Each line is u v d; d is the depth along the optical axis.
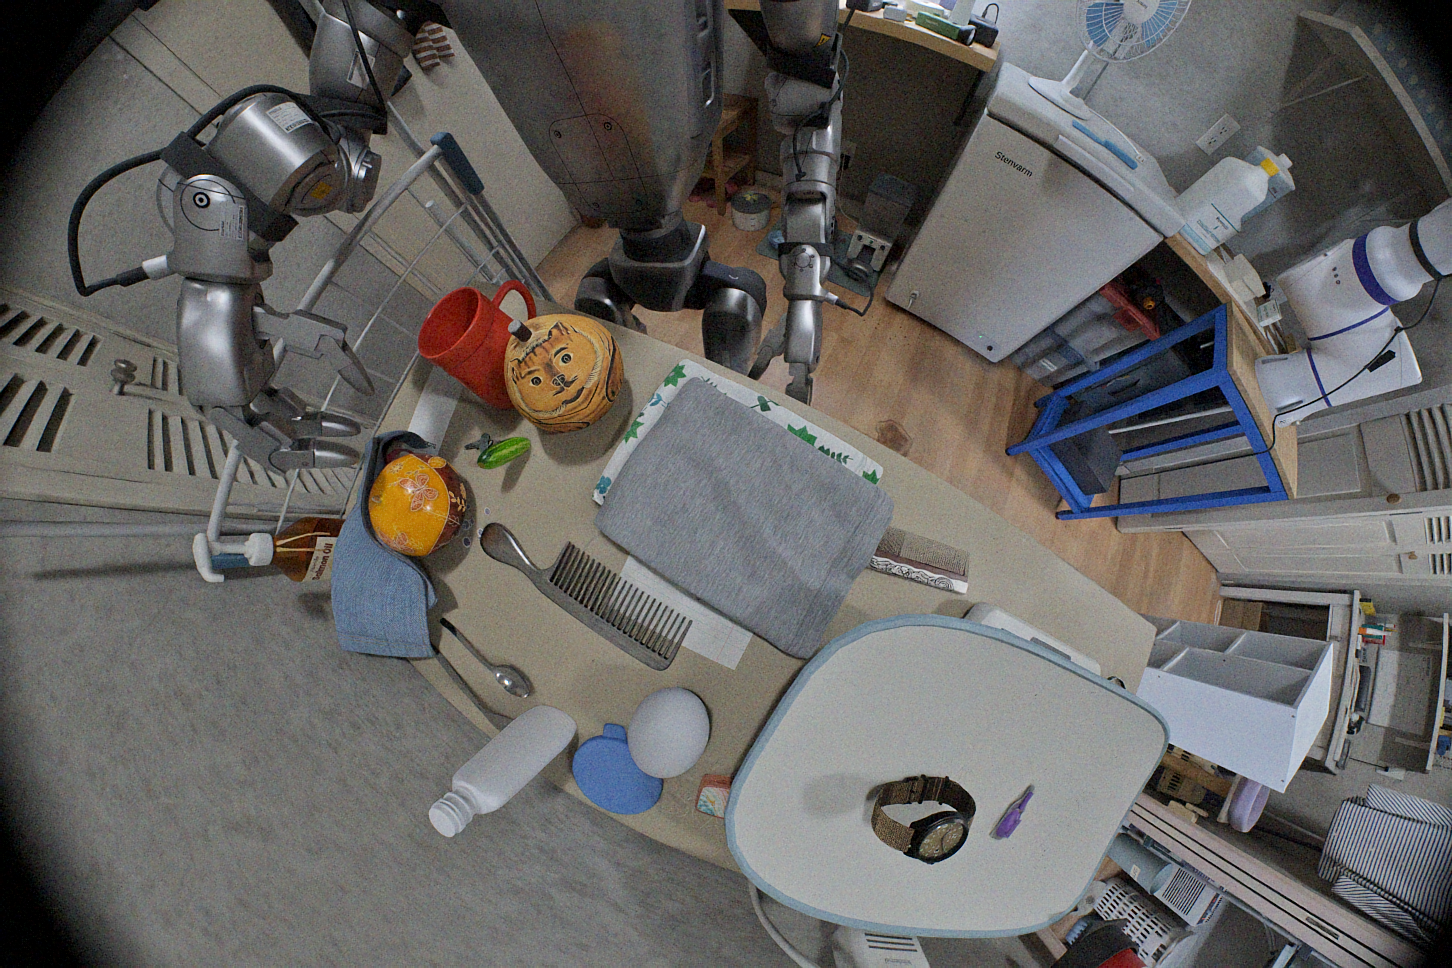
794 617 0.228
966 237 0.711
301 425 0.127
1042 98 0.338
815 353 0.310
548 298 0.452
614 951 0.110
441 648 0.237
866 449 0.261
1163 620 0.783
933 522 0.253
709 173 1.049
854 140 0.893
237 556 0.133
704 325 0.422
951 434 1.093
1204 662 0.513
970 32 0.290
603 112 0.141
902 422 1.098
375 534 0.190
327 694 0.145
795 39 0.120
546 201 1.022
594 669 0.237
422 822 0.123
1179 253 0.367
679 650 0.240
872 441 0.262
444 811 0.099
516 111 0.133
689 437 0.235
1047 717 0.171
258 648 0.117
